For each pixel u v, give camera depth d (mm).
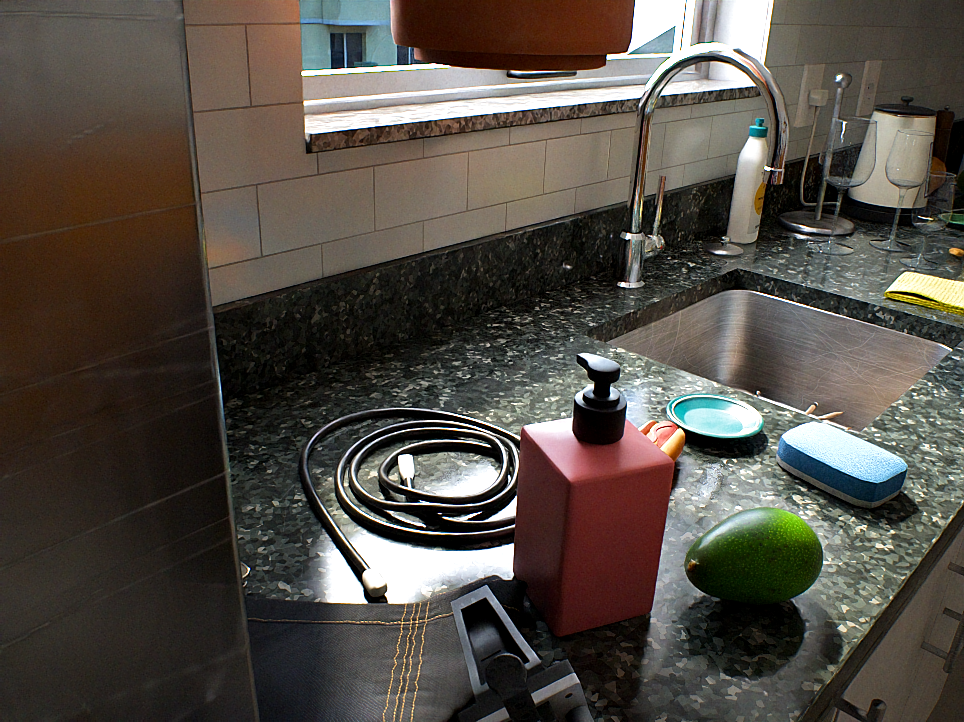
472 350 1003
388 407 861
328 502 700
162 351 66
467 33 682
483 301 1109
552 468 528
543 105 1102
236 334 844
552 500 534
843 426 1275
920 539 674
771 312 1319
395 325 1004
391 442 796
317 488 719
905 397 920
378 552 640
